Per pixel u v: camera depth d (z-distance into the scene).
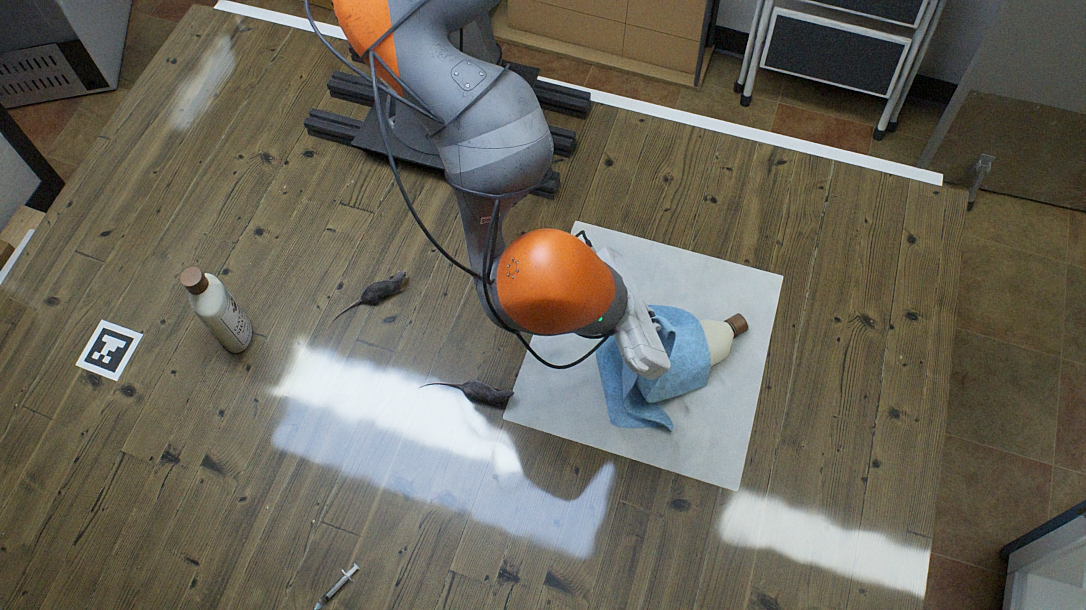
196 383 1.457
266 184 1.664
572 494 1.367
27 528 1.324
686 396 1.450
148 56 2.854
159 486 1.366
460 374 1.468
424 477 1.380
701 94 2.780
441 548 1.324
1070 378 2.288
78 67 2.648
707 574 1.307
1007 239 2.509
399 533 1.335
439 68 0.983
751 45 2.616
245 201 1.644
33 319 1.513
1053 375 2.293
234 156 1.698
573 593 1.293
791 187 1.667
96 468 1.378
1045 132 2.320
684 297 1.544
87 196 1.649
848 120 2.728
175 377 1.462
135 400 1.440
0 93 2.739
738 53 2.860
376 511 1.352
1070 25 2.009
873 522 1.347
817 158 1.703
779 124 2.719
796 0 2.614
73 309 1.525
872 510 1.356
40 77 2.647
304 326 1.513
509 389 1.455
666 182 1.672
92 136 2.684
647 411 1.419
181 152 1.702
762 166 1.692
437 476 1.381
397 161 1.694
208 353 1.485
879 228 1.621
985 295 2.415
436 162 1.636
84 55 2.613
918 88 2.740
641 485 1.375
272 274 1.565
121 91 2.777
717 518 1.350
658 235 1.611
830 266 1.579
